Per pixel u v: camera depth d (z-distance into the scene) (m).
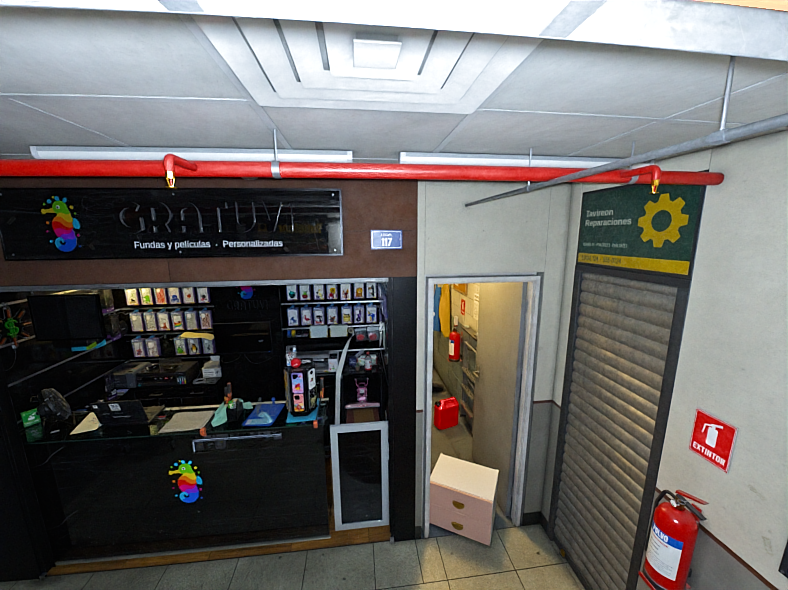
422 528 2.507
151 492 2.222
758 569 1.109
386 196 1.929
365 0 0.205
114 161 0.948
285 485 2.337
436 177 1.077
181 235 1.799
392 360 2.144
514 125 0.991
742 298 1.150
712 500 1.263
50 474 2.112
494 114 0.899
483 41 0.532
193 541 2.331
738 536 1.172
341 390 3.422
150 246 1.789
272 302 3.219
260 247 1.863
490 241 2.063
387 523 2.488
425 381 2.243
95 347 2.815
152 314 3.248
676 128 1.011
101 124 0.940
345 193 1.897
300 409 2.317
